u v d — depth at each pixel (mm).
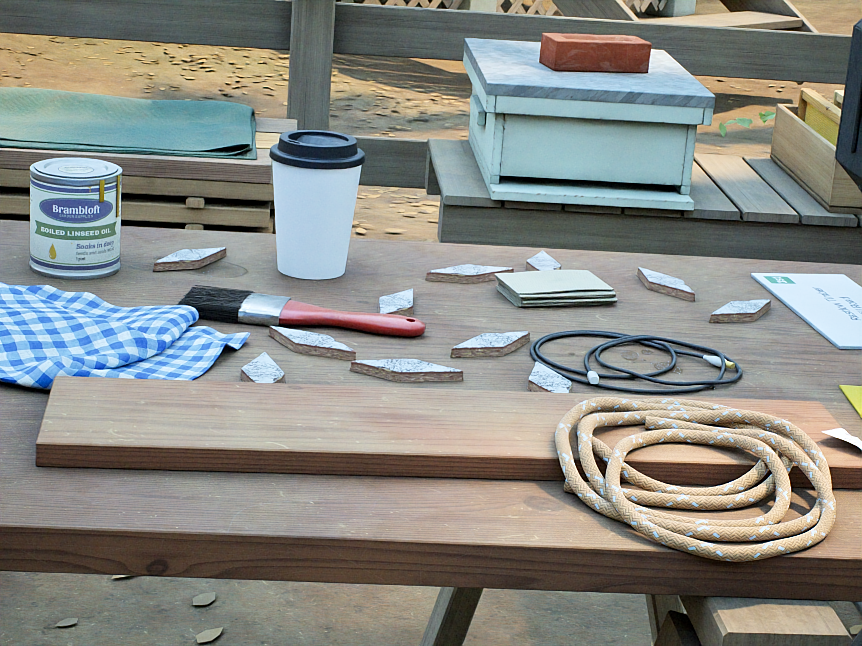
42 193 1697
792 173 4008
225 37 4274
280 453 1299
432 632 2028
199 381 1420
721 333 1703
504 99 3587
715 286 1854
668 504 1292
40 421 1366
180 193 3644
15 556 1196
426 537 1218
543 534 1237
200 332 1572
